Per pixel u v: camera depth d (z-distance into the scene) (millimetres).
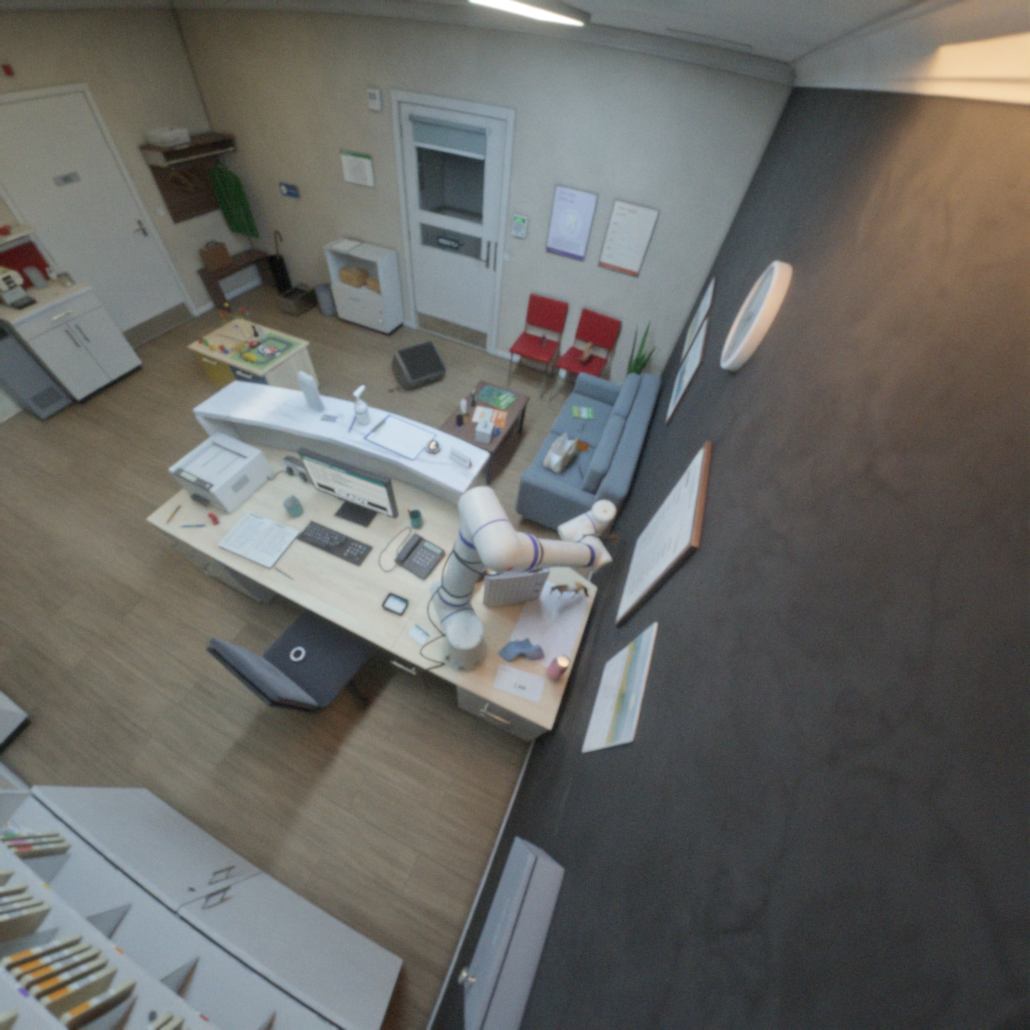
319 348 4267
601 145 2754
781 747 371
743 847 360
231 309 4595
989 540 251
